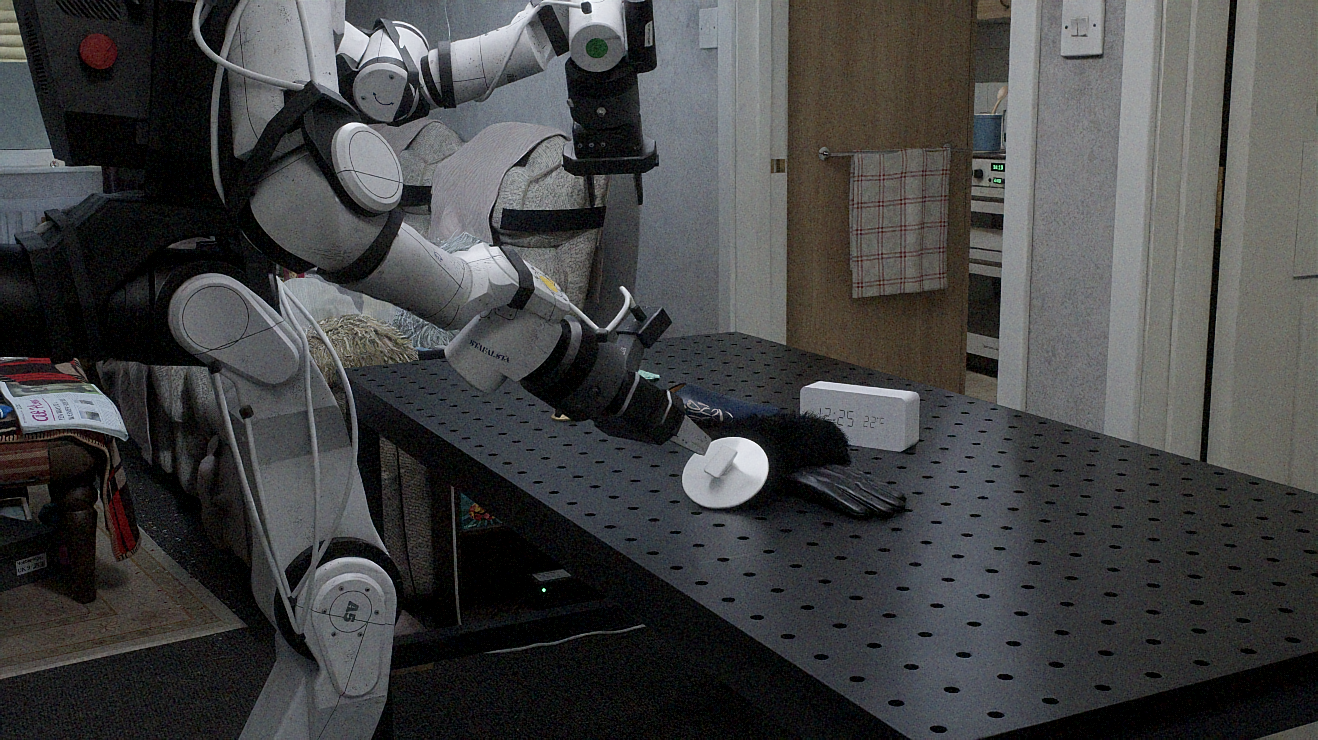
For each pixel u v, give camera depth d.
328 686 1.566
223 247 1.584
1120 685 1.101
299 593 1.540
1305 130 2.114
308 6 1.210
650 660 2.990
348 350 2.981
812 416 1.716
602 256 3.513
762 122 3.121
